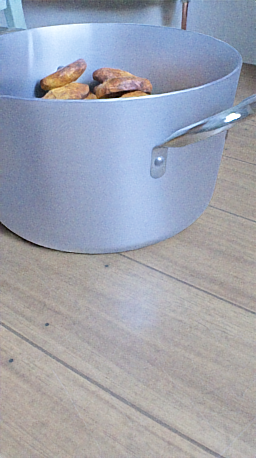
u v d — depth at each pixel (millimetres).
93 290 405
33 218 408
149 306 389
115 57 584
